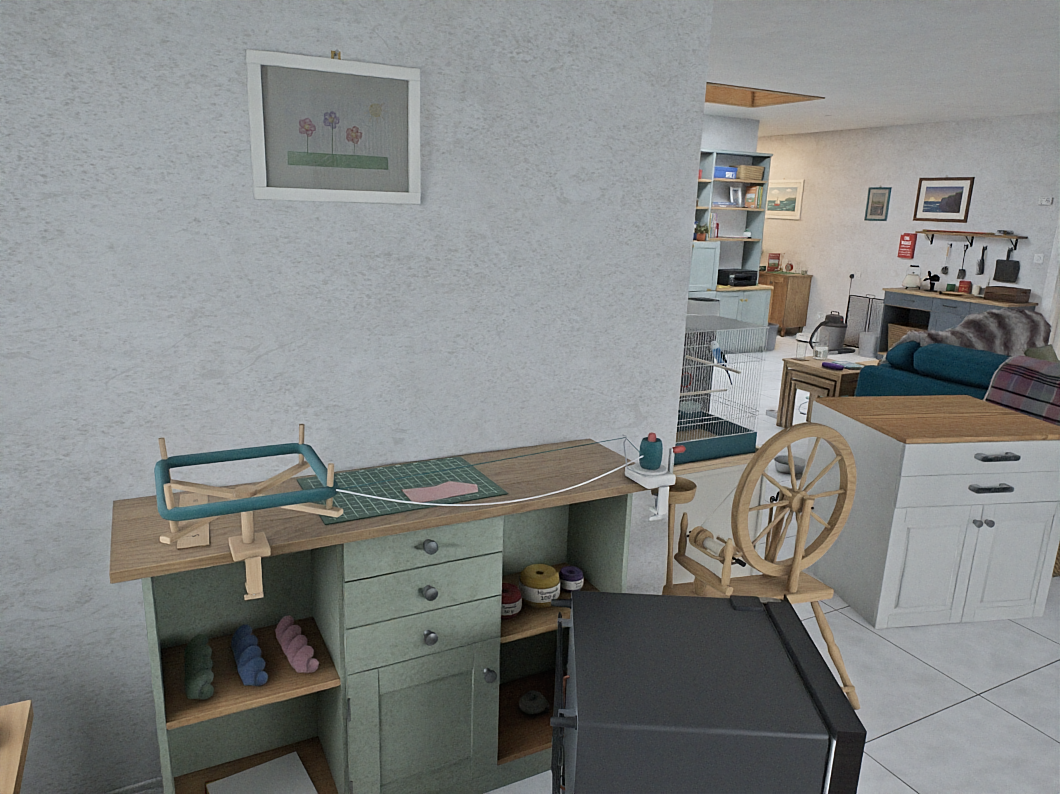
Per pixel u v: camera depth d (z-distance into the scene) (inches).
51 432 65.38
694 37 85.49
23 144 59.72
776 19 155.80
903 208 332.48
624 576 82.77
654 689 60.13
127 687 73.58
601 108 82.24
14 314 62.12
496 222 79.77
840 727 55.67
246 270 69.53
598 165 83.74
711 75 223.70
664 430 97.30
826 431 92.35
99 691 72.45
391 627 69.81
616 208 86.11
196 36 63.35
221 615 75.22
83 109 60.97
